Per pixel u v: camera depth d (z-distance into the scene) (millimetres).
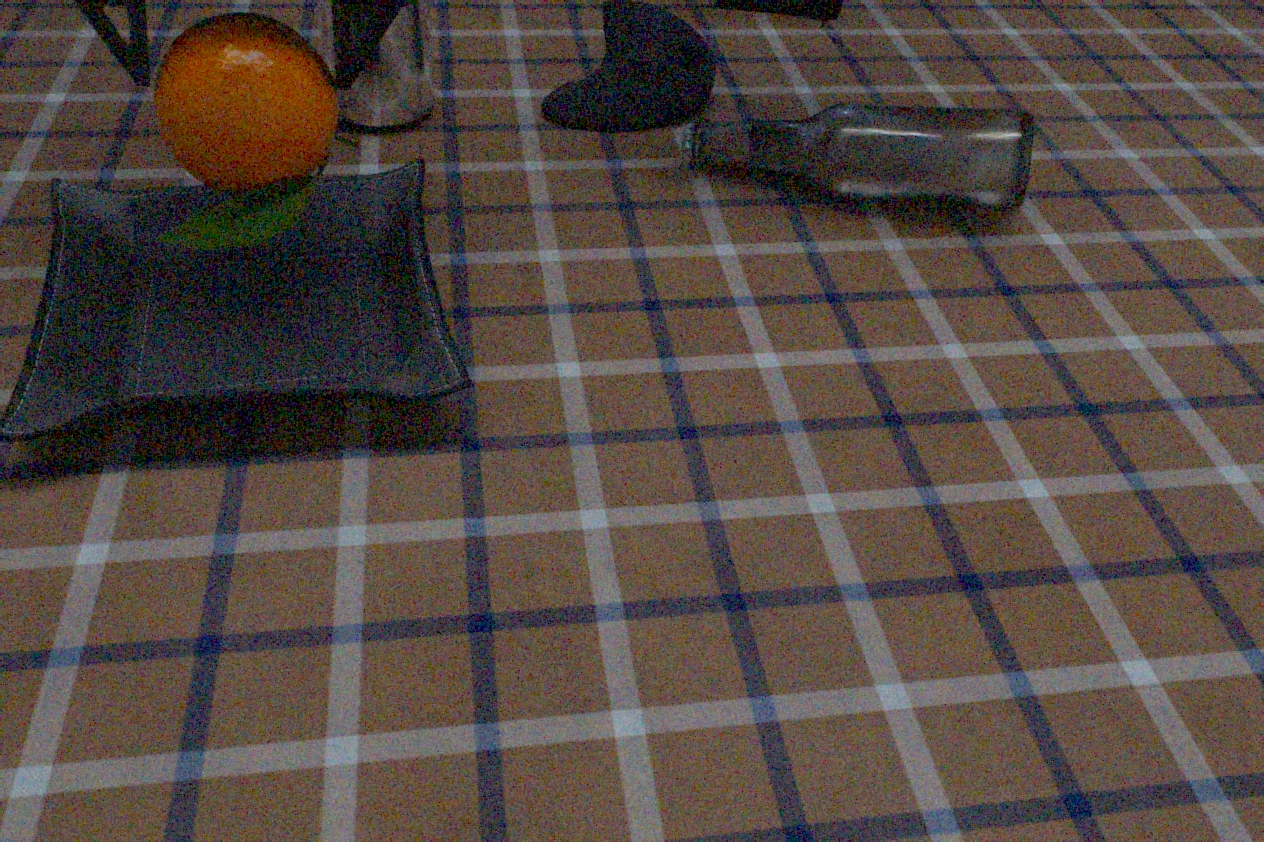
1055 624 441
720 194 673
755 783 381
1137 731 406
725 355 556
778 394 536
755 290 600
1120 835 375
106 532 447
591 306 580
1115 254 649
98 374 499
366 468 482
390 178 615
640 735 392
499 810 368
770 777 383
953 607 444
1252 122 792
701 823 369
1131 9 941
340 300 564
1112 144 753
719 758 387
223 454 483
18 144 667
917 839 369
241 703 392
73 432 488
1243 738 406
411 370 514
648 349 556
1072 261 641
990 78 821
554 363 543
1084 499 495
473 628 422
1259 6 965
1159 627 443
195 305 554
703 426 516
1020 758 394
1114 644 435
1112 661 429
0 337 533
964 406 538
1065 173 719
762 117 752
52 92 717
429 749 383
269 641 412
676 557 455
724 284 602
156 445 485
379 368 526
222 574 434
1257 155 754
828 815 374
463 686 403
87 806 360
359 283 576
